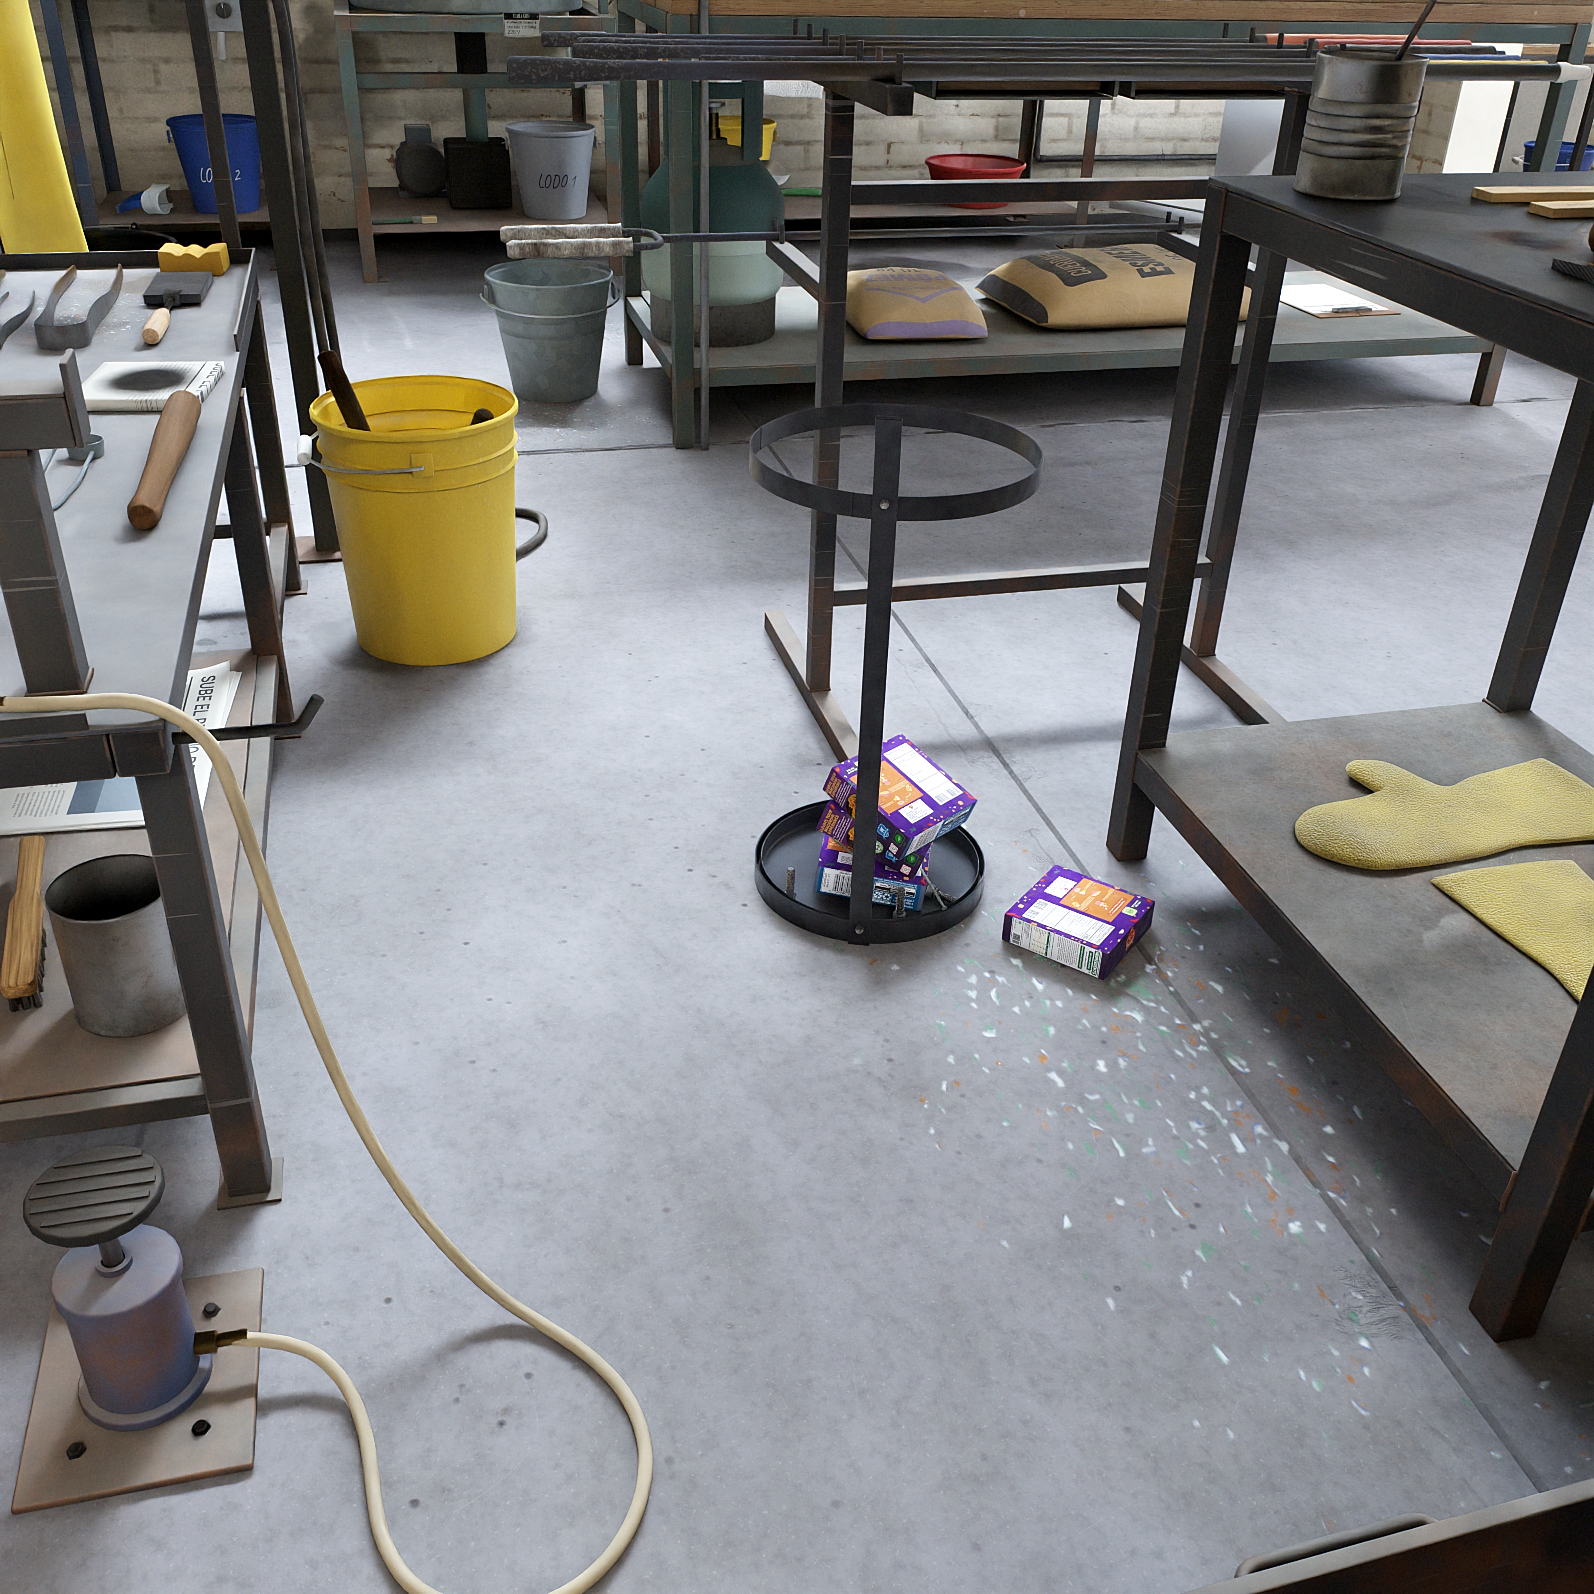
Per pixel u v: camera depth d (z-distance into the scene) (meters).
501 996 1.670
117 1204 1.111
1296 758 1.845
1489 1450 1.214
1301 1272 1.366
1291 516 3.024
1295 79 1.787
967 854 1.924
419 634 2.324
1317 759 1.844
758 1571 1.111
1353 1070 1.602
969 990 1.701
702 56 1.760
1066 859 1.936
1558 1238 1.246
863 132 5.420
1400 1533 0.788
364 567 2.285
